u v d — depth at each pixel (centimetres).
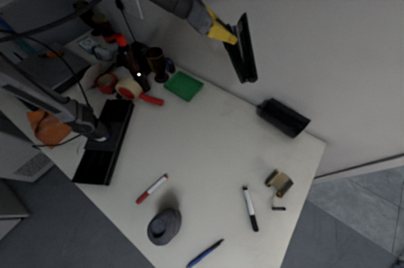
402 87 38.3
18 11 77.1
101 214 125.2
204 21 30.0
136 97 69.3
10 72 32.8
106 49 83.7
